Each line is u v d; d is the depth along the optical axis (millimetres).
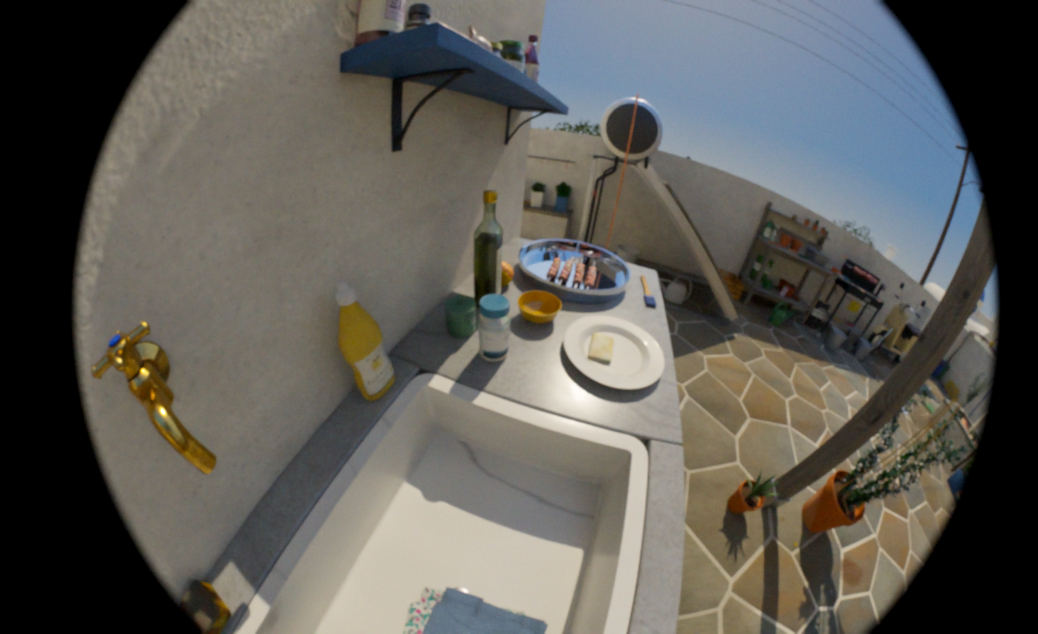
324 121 237
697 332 2232
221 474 162
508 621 256
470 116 552
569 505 458
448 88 423
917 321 1916
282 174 213
